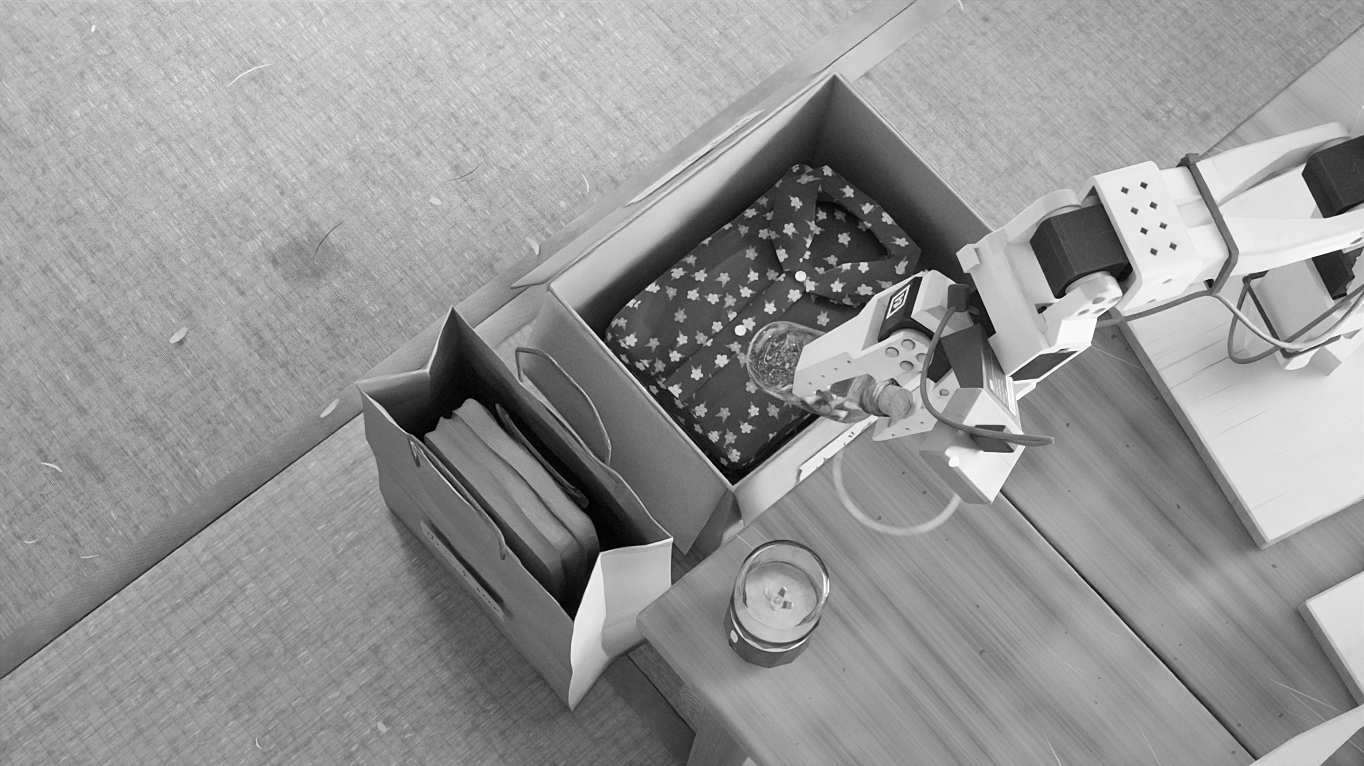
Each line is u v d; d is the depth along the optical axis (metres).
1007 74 1.936
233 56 1.912
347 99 1.899
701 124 1.901
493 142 1.886
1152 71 1.943
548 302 1.586
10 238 1.830
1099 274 0.782
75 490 1.739
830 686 0.989
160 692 1.674
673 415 1.644
